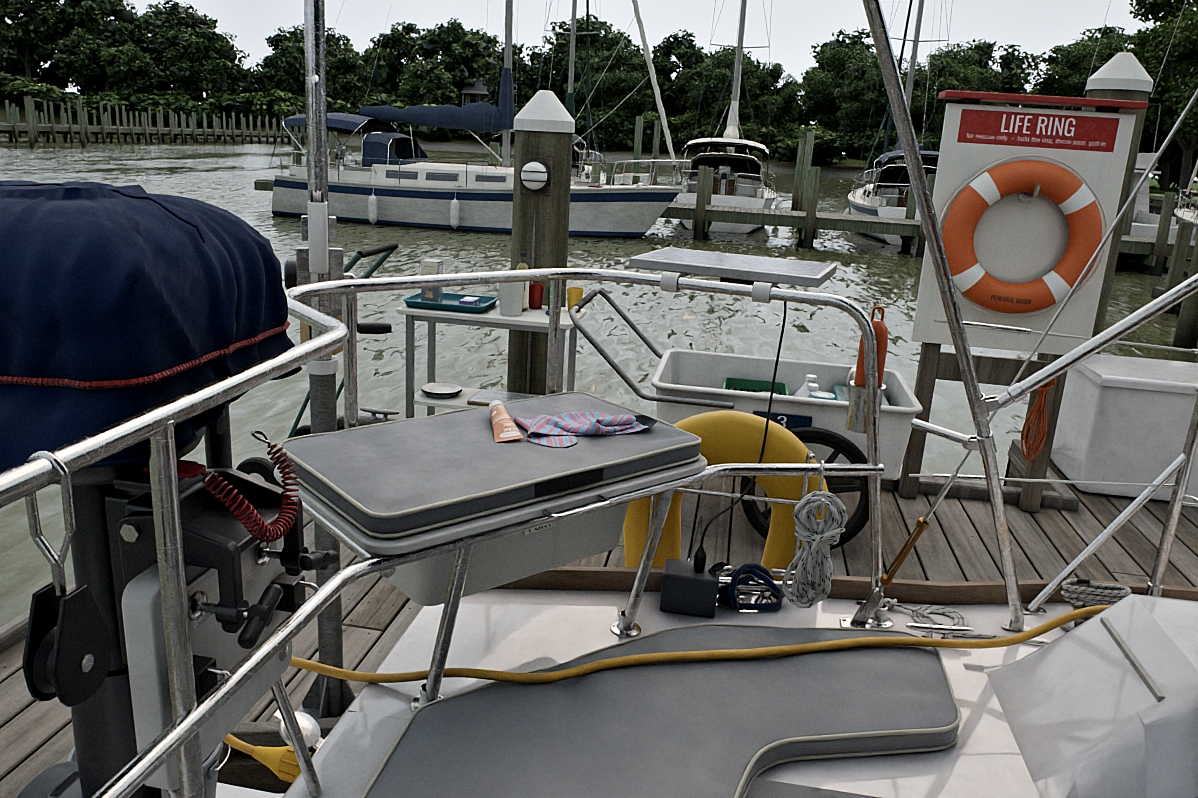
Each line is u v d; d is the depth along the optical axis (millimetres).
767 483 2073
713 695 1559
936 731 1508
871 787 1430
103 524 1111
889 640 1740
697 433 2069
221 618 1035
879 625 1925
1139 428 4109
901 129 1440
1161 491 4165
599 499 1582
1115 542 3701
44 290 858
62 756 2110
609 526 1771
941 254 1531
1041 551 3574
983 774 1473
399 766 1343
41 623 765
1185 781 1344
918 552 3508
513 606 1927
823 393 3492
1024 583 2025
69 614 758
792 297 1853
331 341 1215
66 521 743
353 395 1721
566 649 1775
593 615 1909
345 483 1445
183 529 1020
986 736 1573
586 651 1772
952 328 1598
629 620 1840
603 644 1801
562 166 4155
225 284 1014
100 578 1126
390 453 1575
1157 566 1940
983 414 1671
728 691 1573
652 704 1522
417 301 3919
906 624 1876
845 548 3503
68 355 865
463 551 1441
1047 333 1642
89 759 1211
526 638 1806
